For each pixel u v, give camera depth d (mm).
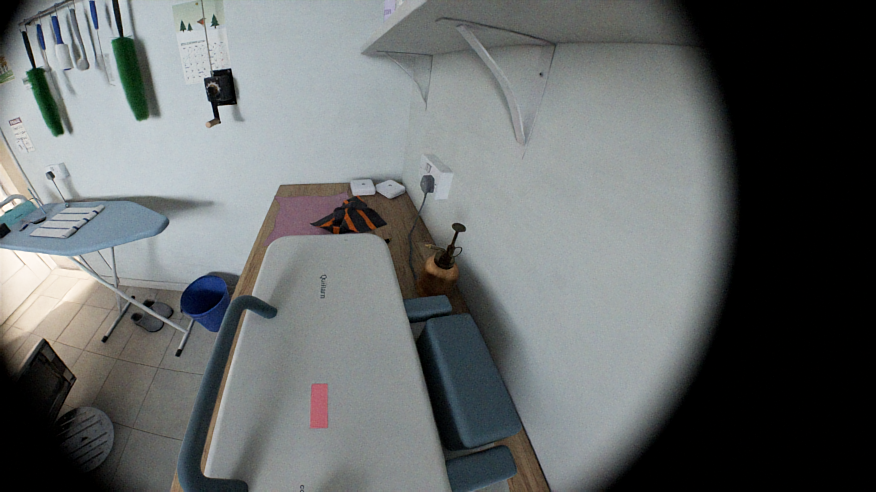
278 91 788
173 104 762
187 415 763
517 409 277
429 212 714
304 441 179
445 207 600
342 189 954
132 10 549
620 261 165
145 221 721
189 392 856
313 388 229
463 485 139
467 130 471
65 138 746
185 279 1334
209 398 171
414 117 816
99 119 736
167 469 552
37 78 526
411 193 894
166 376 897
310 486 143
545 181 272
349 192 932
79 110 696
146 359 947
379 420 200
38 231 595
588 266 203
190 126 819
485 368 243
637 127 144
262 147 901
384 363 257
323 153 939
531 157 296
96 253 1169
